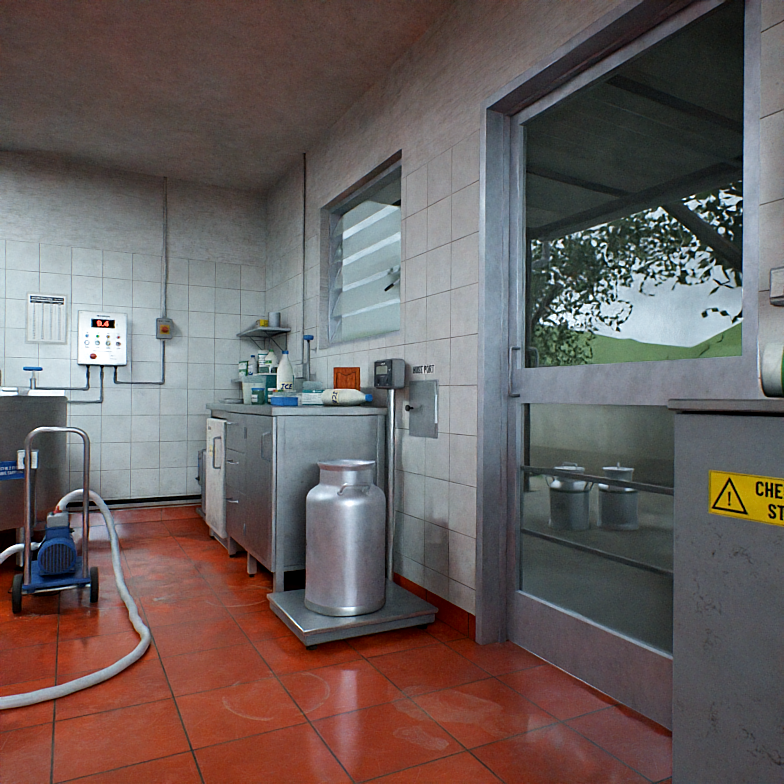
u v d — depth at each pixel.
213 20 2.757
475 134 2.469
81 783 1.527
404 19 2.737
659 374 1.819
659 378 1.819
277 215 4.819
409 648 2.367
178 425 4.790
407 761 1.632
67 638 2.435
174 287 4.775
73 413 4.459
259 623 2.614
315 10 2.679
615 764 1.627
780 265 1.405
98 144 4.132
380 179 3.354
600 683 2.009
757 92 1.454
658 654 1.814
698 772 1.028
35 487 3.383
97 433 4.531
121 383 4.588
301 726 1.800
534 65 2.156
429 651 2.341
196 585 3.130
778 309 1.408
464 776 1.569
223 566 3.484
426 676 2.131
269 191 5.019
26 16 2.740
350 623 2.385
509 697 1.986
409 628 2.573
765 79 1.439
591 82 2.075
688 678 1.046
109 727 1.786
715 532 1.005
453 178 2.608
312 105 3.552
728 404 0.977
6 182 4.269
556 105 2.239
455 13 2.606
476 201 2.459
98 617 2.668
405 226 2.978
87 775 1.560
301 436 2.918
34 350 4.347
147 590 3.042
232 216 4.977
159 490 4.727
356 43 2.926
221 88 3.365
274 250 4.881
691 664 1.042
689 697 1.044
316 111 3.626
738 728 0.968
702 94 1.727
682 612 1.058
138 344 4.658
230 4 2.643
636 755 1.669
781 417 0.915
